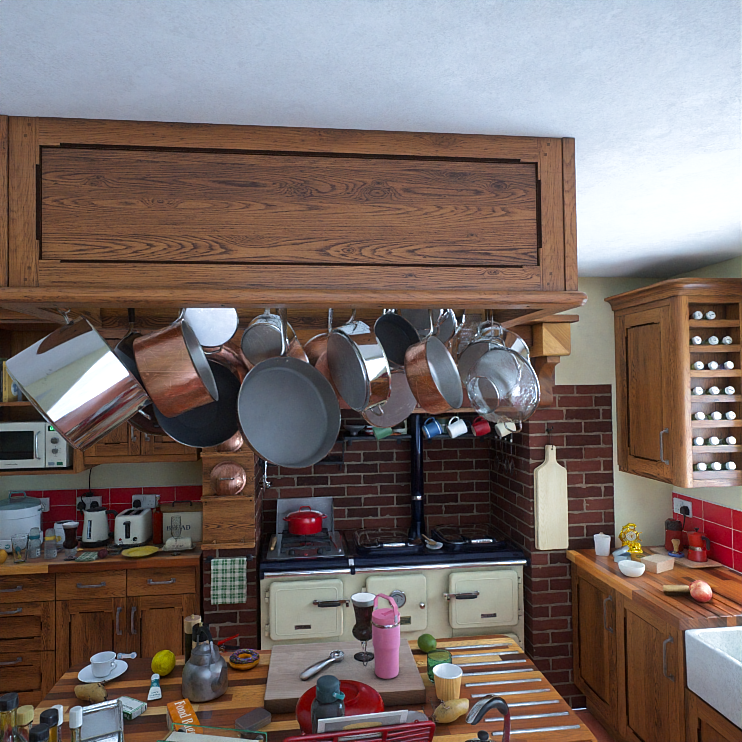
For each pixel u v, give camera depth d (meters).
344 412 3.787
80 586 3.075
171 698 1.725
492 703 1.225
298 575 2.966
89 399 1.260
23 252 1.269
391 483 3.816
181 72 1.110
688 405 2.712
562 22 0.972
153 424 1.662
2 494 3.611
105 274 1.289
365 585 3.136
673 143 1.468
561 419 3.242
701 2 0.925
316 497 3.705
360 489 3.788
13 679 3.067
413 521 3.716
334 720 1.126
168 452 3.415
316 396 1.569
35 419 3.614
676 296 2.736
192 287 1.310
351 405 1.508
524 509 3.302
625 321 3.165
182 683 1.732
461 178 1.400
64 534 3.438
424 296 1.343
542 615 3.200
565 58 1.079
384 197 1.377
